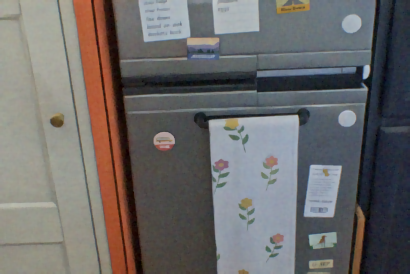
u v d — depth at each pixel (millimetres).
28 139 1240
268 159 1282
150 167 1353
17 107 1205
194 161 1346
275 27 1196
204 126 1246
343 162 1349
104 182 1273
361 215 1448
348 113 1285
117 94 1324
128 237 1411
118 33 1200
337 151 1335
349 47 1217
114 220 1321
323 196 1393
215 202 1330
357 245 1476
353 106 1282
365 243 1641
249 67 1237
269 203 1337
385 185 1532
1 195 1307
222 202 1332
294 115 1249
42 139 1236
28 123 1222
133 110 1284
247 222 1352
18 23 1121
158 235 1446
